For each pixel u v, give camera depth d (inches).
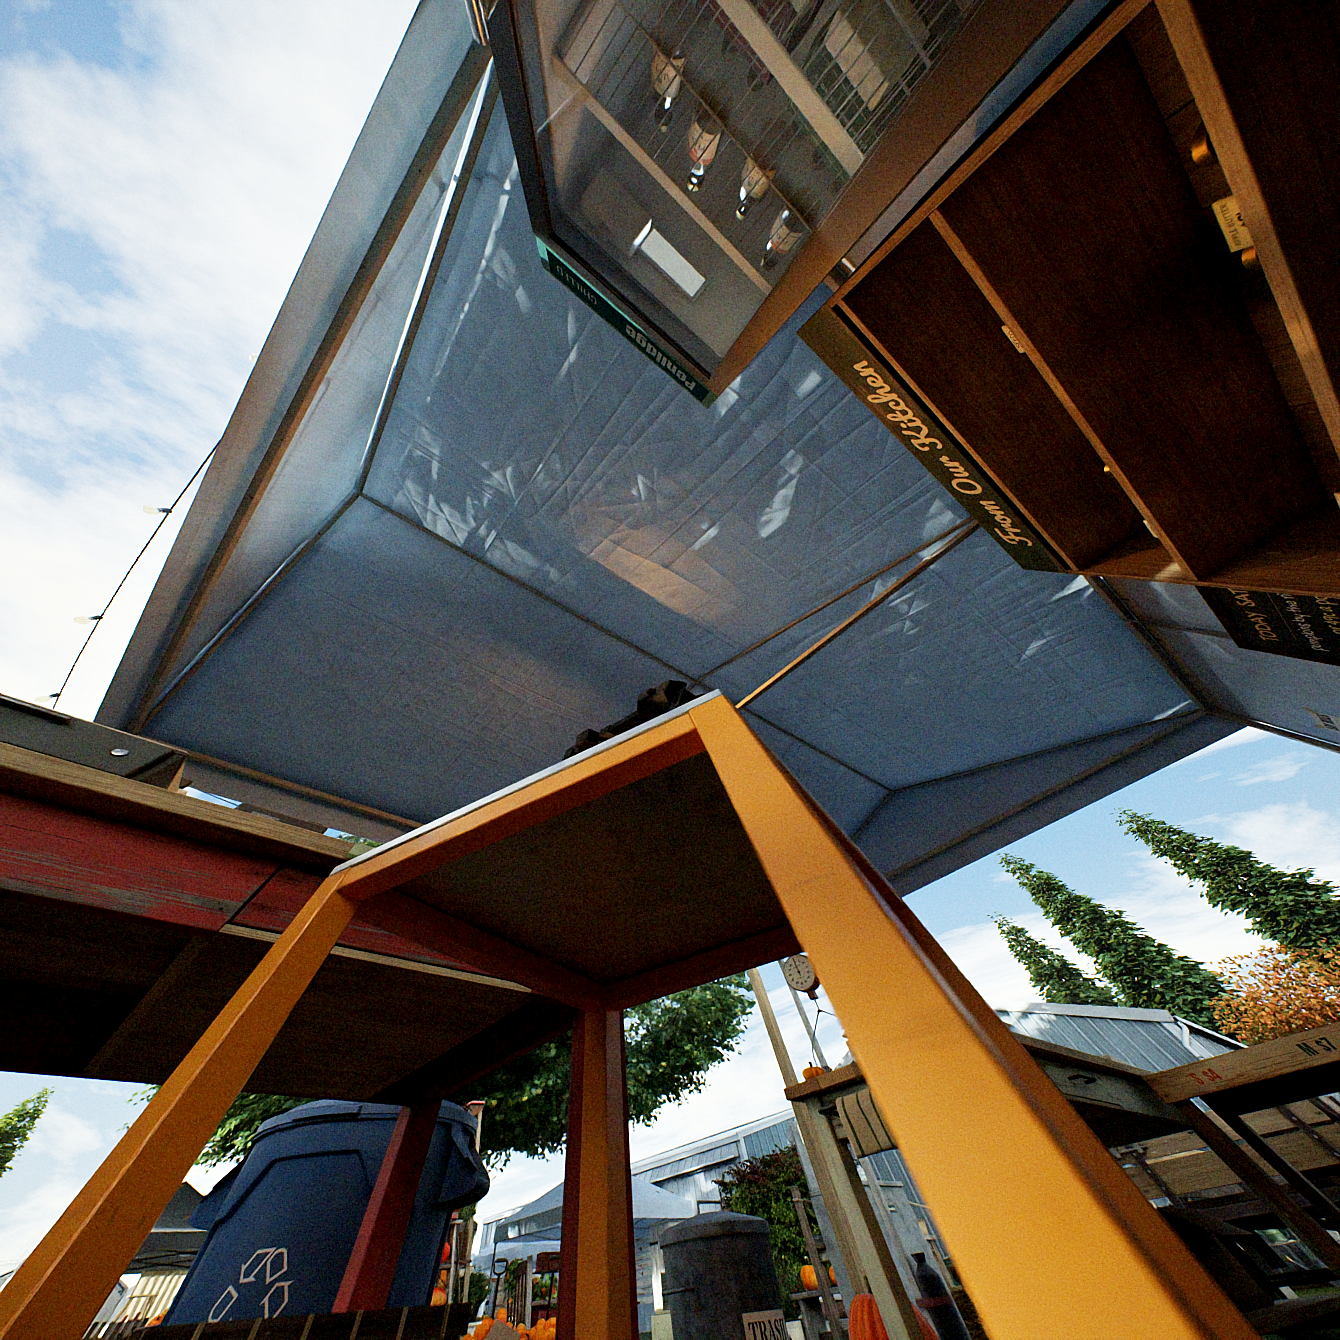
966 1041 4.60
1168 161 27.95
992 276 30.44
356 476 83.43
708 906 21.10
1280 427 37.37
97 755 22.68
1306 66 17.94
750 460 71.98
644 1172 526.03
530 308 60.60
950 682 104.27
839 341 44.28
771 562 86.10
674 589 93.91
